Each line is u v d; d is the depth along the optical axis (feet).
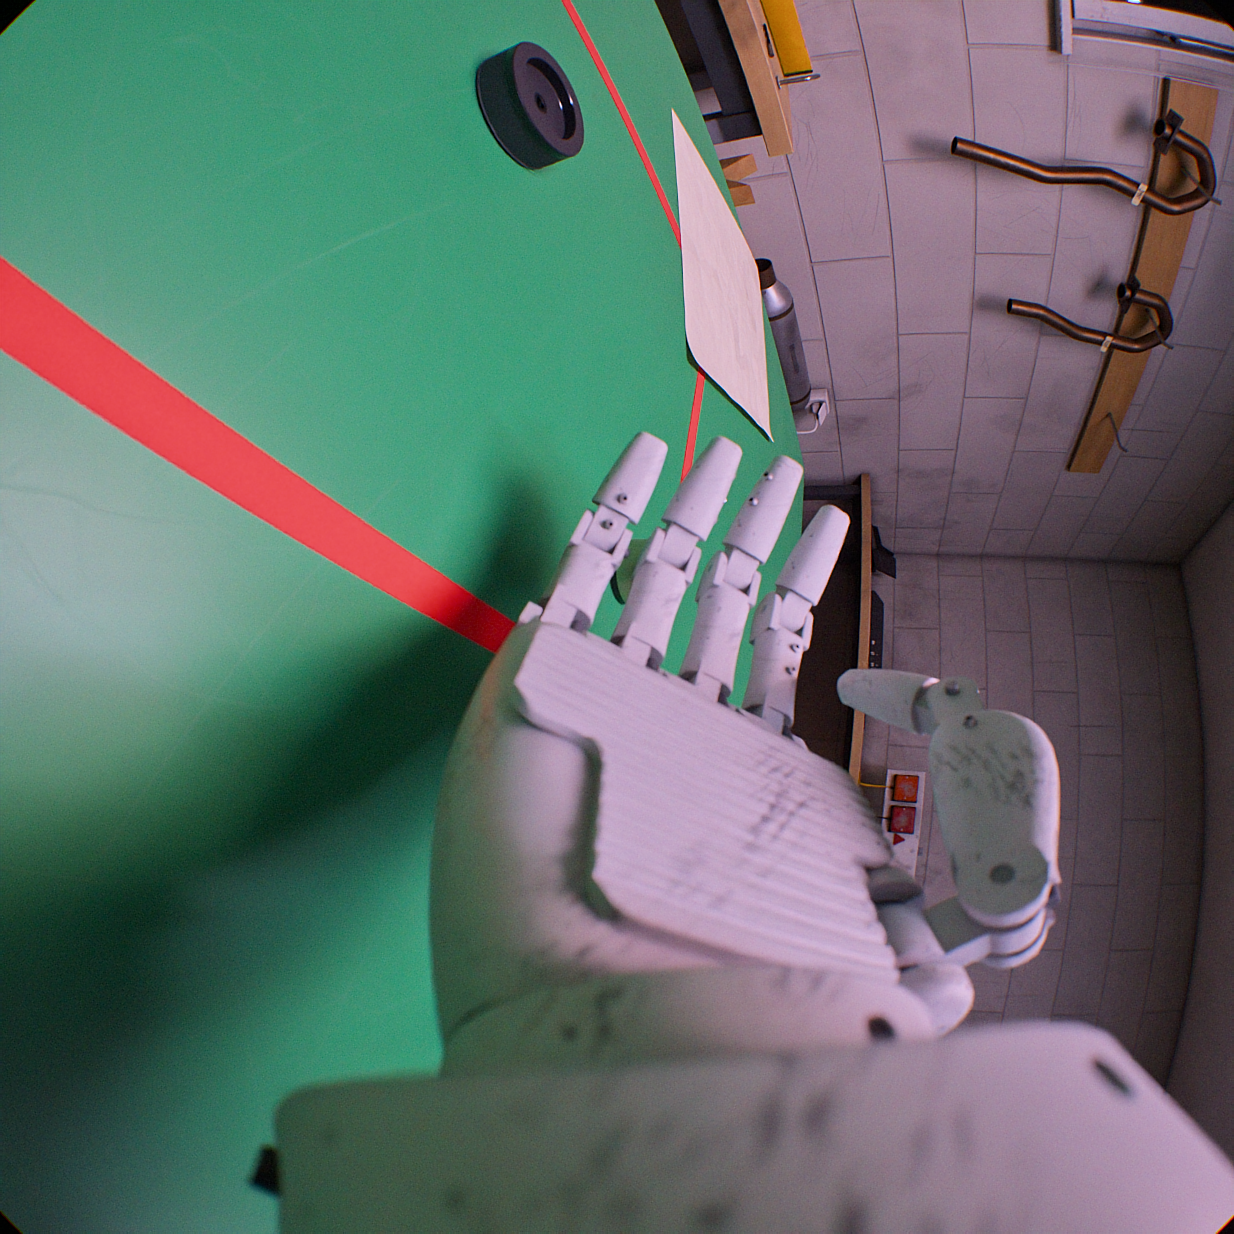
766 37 1.491
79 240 0.170
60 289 0.170
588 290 0.689
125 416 0.224
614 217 0.747
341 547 0.380
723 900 0.178
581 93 0.625
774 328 3.653
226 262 0.261
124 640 0.237
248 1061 0.273
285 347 0.316
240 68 0.214
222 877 0.286
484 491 0.529
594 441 0.726
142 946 0.226
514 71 0.410
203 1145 0.217
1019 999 4.616
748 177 3.104
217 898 0.280
